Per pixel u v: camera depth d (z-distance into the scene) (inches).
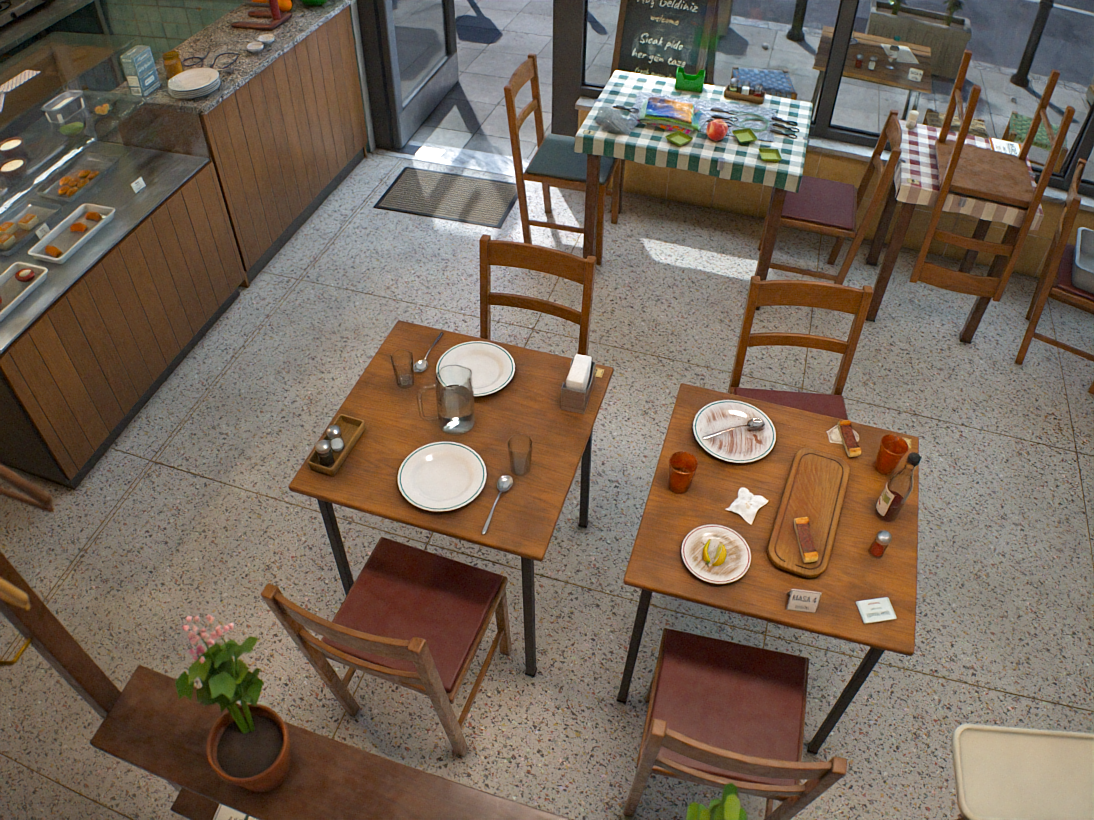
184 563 111.06
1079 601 107.45
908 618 73.54
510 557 112.93
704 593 75.55
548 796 90.55
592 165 139.27
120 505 117.66
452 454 86.15
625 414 131.61
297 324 145.82
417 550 92.17
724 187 168.54
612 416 131.28
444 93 205.70
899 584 76.09
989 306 152.26
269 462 123.87
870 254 158.75
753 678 81.79
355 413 90.68
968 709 97.10
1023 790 61.59
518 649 103.40
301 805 59.96
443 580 89.54
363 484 83.89
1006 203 122.62
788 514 80.61
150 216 120.07
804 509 81.03
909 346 143.80
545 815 59.95
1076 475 123.32
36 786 88.40
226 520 116.29
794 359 140.96
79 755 91.49
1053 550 113.51
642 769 71.12
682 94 145.45
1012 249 125.06
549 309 111.29
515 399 92.42
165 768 61.38
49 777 89.31
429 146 189.46
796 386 136.42
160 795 88.89
